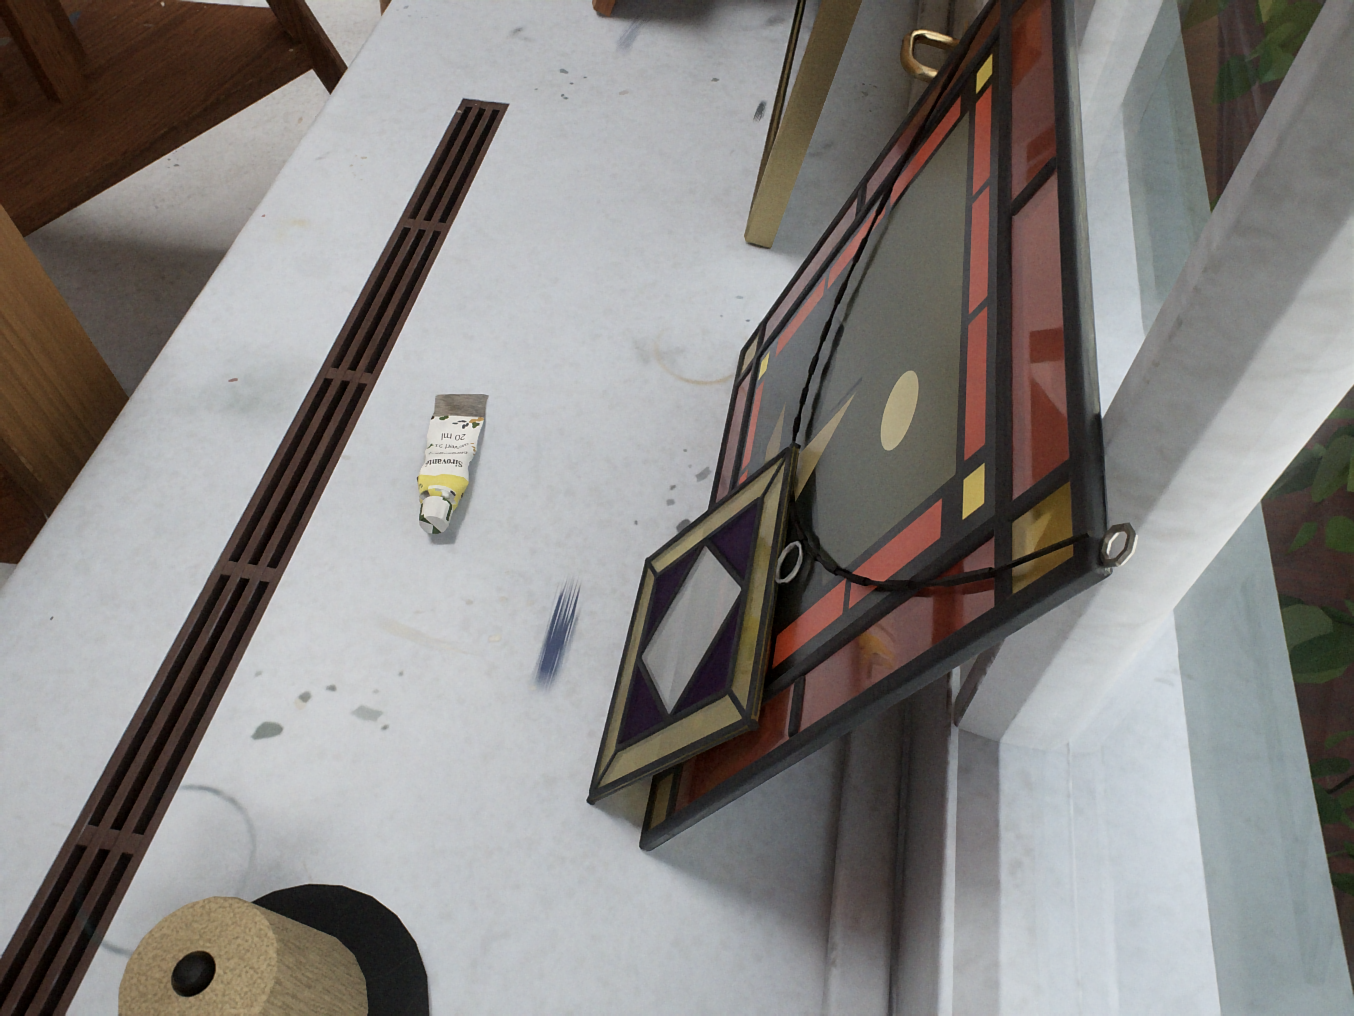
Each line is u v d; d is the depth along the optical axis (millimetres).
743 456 484
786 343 487
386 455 530
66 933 403
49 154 927
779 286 603
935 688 380
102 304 1246
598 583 485
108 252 1300
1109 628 270
